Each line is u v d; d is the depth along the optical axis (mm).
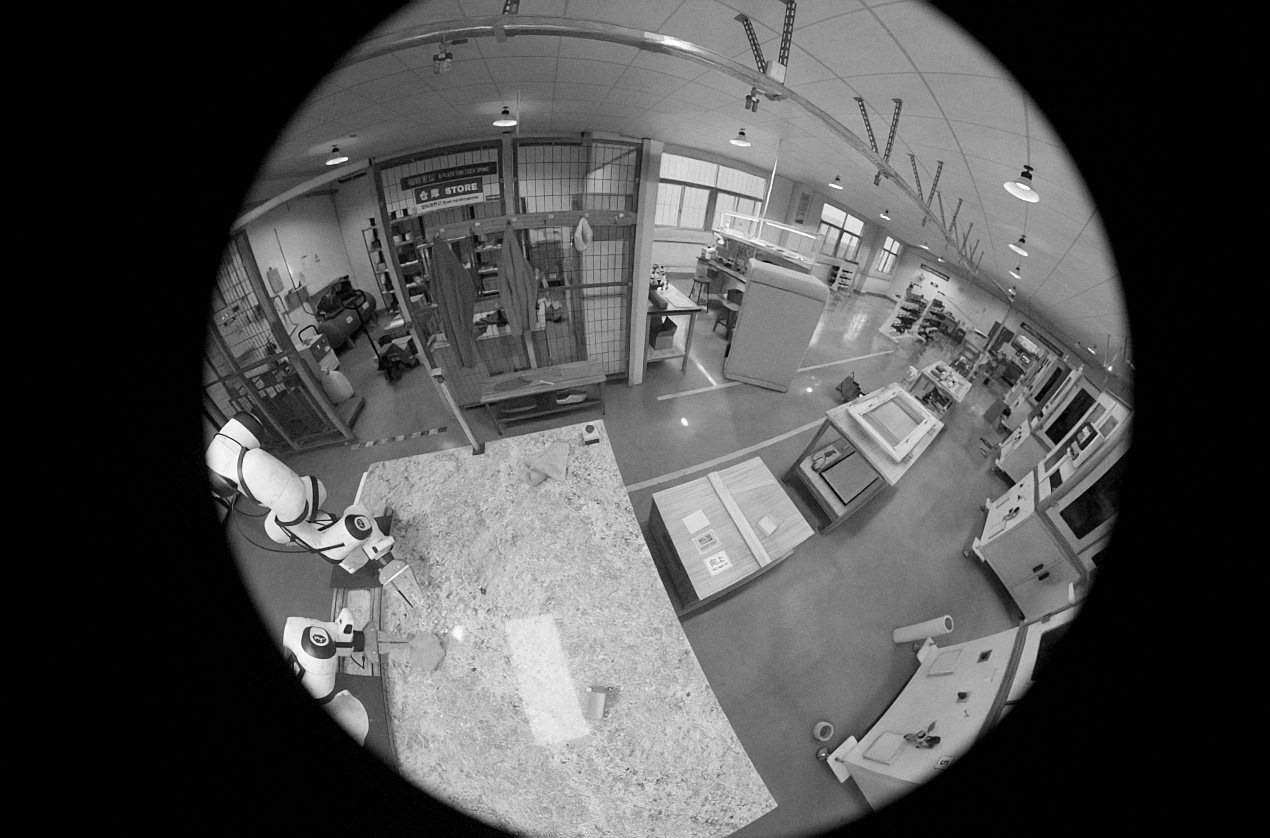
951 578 1234
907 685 660
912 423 1550
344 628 219
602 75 1440
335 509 1078
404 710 234
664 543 1151
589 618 637
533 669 480
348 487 1253
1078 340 2566
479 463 992
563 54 1033
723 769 299
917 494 1940
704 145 3903
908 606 1148
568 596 679
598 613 654
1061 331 3457
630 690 484
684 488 1284
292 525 219
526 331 1903
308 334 1899
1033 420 1759
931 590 1200
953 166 1217
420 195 975
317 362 1816
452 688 356
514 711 367
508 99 1670
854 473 1817
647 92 1826
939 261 7746
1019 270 2259
